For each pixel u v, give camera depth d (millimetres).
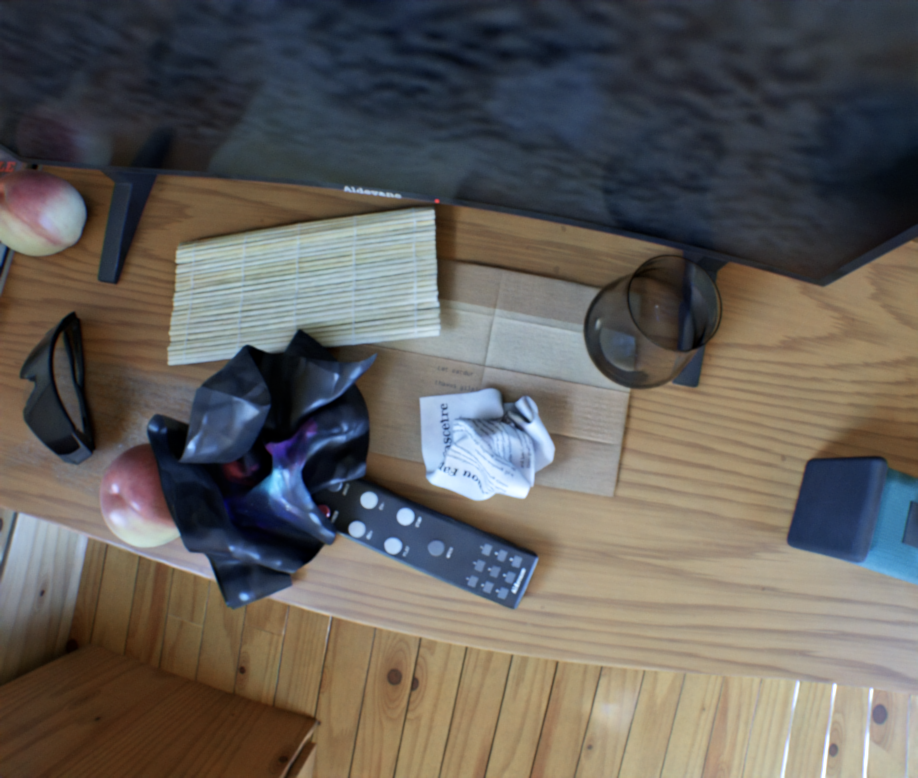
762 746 817
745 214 278
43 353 358
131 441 389
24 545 752
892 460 378
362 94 242
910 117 173
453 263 408
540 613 364
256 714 799
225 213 424
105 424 392
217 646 867
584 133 244
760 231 291
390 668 861
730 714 831
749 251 320
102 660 818
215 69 231
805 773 805
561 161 273
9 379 400
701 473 380
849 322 400
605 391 389
